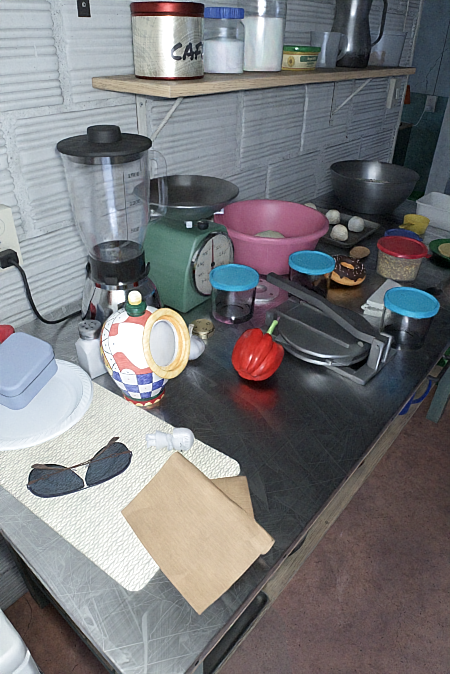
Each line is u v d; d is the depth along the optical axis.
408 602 1.303
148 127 1.011
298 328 0.886
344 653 1.190
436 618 1.264
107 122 0.920
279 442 0.697
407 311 0.844
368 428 0.725
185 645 0.461
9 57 0.730
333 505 1.294
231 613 0.489
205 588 0.510
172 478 0.576
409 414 1.606
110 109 0.913
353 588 1.339
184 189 1.039
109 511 0.587
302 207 1.264
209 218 1.283
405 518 1.538
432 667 1.158
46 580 0.513
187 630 0.473
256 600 1.068
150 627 0.475
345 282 1.101
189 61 0.793
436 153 2.929
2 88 0.740
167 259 0.973
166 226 0.981
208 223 0.970
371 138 1.872
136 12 0.758
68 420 0.692
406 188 1.473
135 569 0.524
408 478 1.678
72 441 0.684
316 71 1.079
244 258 1.139
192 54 0.791
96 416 0.729
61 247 0.957
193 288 0.981
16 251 0.844
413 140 3.570
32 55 0.757
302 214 1.268
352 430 0.720
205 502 0.554
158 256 0.987
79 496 0.604
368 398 0.783
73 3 0.772
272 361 0.783
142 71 0.804
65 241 0.956
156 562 0.531
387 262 1.130
